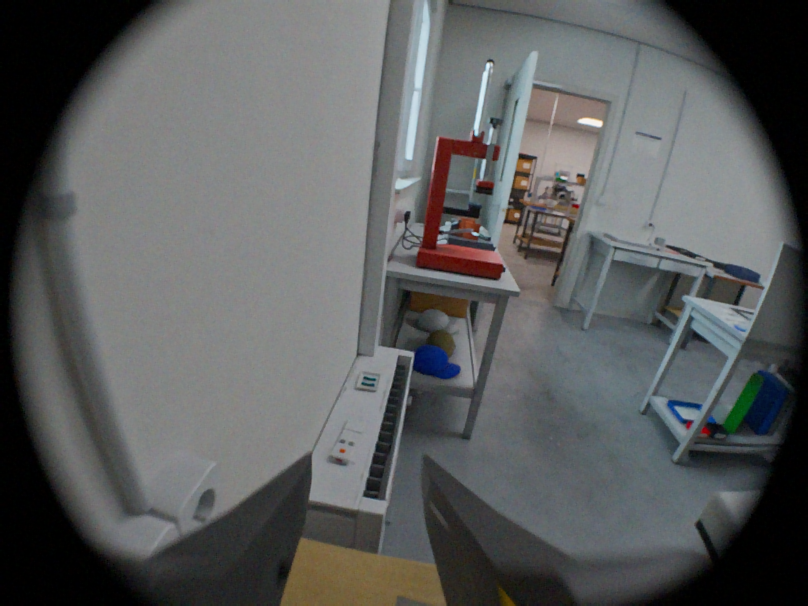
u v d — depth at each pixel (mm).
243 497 492
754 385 1669
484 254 1598
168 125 247
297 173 510
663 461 1769
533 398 2194
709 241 3359
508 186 2495
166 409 302
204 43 260
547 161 9011
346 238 859
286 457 668
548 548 66
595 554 1253
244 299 420
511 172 2456
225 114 315
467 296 1495
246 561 63
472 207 1487
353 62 660
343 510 726
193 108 270
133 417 260
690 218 3300
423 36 2066
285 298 546
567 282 3708
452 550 82
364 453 867
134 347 254
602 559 52
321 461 825
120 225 223
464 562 74
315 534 775
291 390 642
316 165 579
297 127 478
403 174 2266
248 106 349
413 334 2132
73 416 201
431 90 2619
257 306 457
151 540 237
